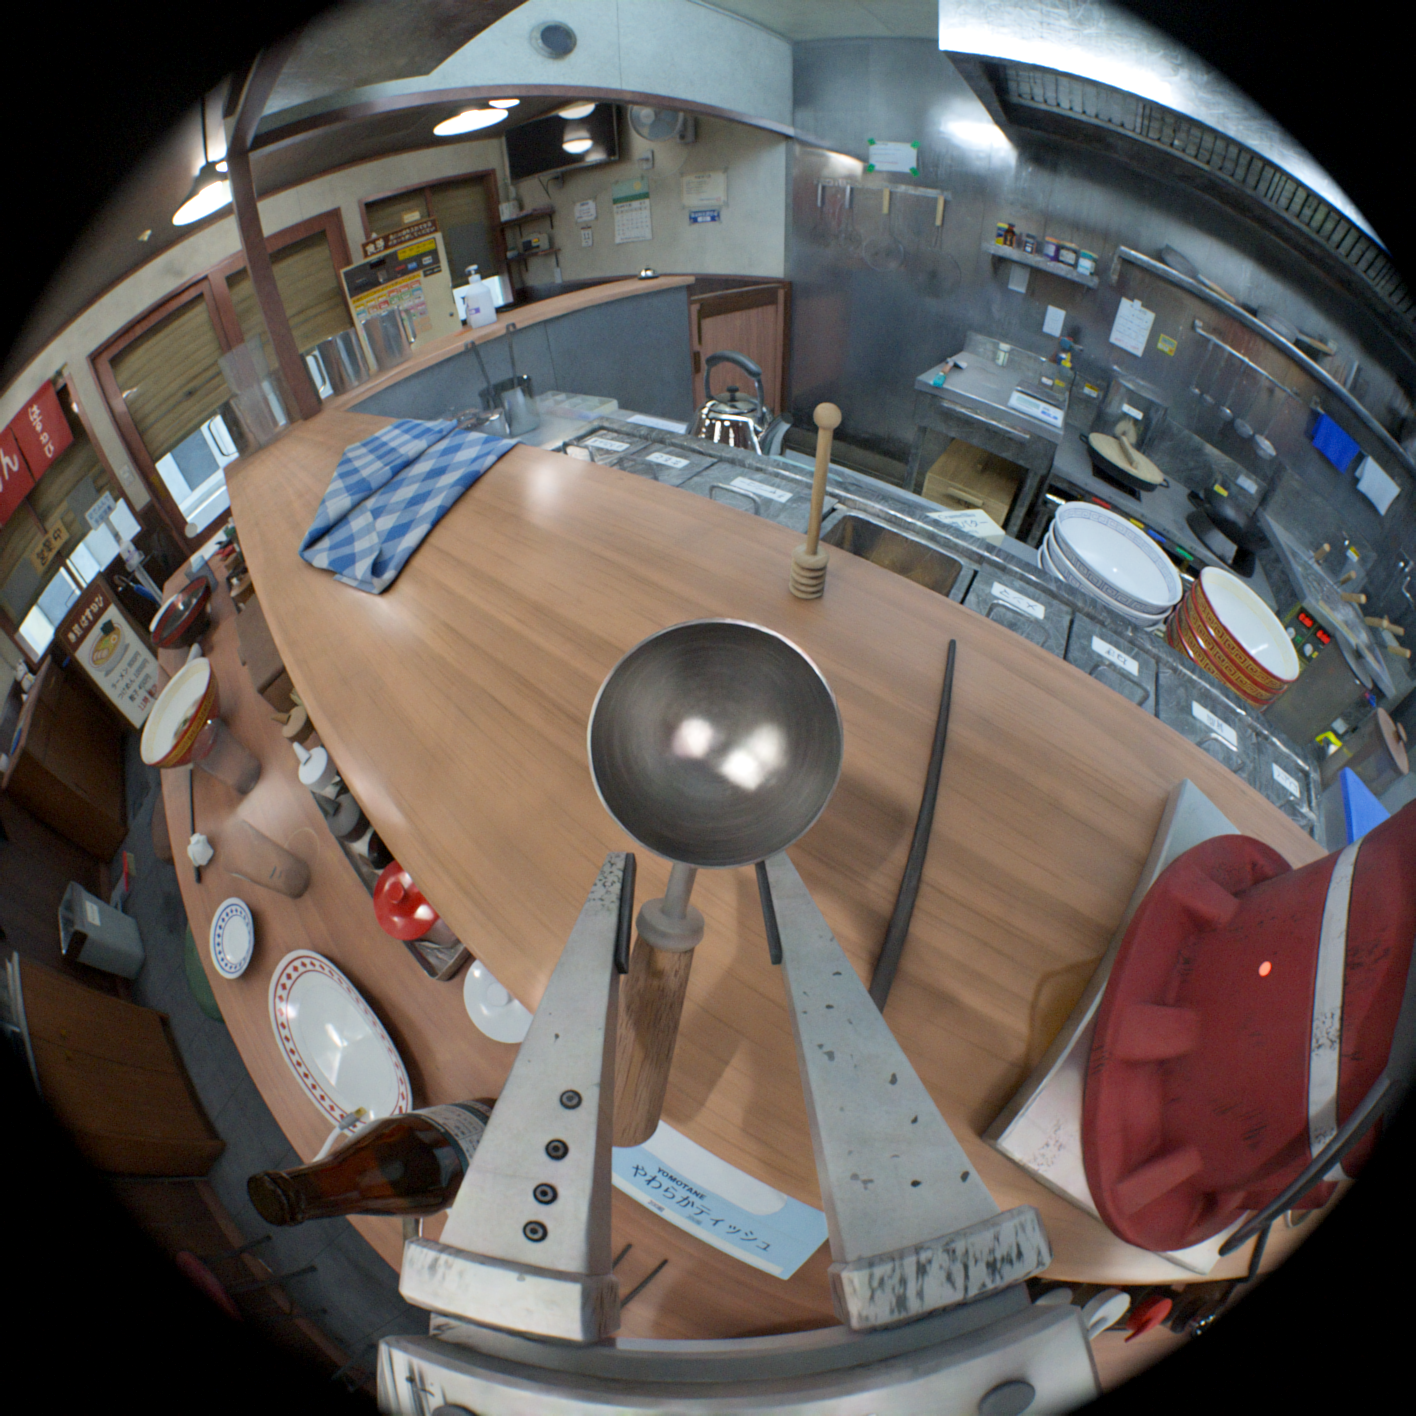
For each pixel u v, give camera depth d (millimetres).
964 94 640
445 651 252
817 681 96
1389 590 617
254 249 336
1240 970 81
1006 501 1486
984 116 691
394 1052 272
